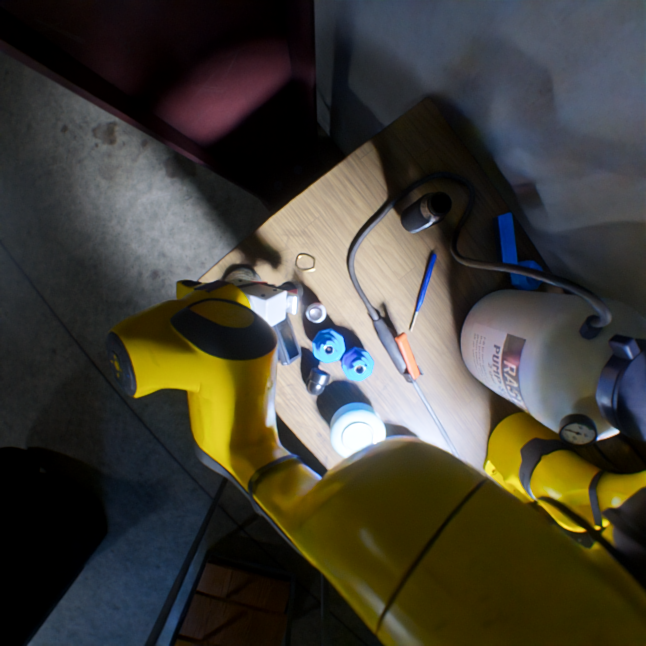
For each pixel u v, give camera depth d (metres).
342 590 0.178
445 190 0.653
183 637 1.240
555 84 0.422
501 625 0.123
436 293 0.673
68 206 1.495
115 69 0.503
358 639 1.795
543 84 0.438
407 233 0.659
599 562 0.152
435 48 0.566
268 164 1.370
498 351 0.515
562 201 0.565
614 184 0.447
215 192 1.520
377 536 0.163
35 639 1.728
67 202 1.493
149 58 0.532
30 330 1.546
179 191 1.512
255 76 0.788
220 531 1.688
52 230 1.503
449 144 0.645
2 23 0.305
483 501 0.165
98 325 1.558
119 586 1.706
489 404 0.701
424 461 0.190
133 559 1.690
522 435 0.644
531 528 0.153
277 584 1.664
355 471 0.195
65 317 1.547
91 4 0.393
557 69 0.404
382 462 0.192
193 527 1.681
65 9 0.376
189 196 1.517
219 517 1.679
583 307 0.406
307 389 0.662
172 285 1.554
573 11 0.337
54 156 1.468
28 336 1.548
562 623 0.119
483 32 0.459
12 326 1.540
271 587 1.665
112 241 1.521
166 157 1.494
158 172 1.499
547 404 0.411
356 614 1.775
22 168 1.466
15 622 1.040
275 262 0.655
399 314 0.674
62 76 0.360
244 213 1.535
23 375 1.567
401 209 0.654
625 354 0.332
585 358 0.378
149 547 1.685
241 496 1.671
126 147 1.480
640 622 0.122
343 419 0.622
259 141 1.126
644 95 0.334
